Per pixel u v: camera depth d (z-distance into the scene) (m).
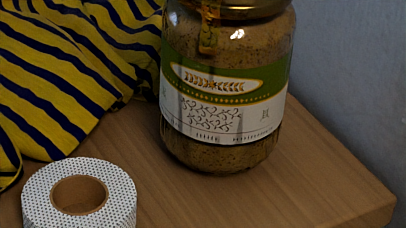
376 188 0.507
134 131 0.536
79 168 0.477
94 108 0.518
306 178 0.510
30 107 0.511
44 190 0.461
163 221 0.476
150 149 0.524
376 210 0.498
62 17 0.605
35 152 0.499
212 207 0.487
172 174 0.507
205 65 0.446
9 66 0.532
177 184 0.500
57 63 0.532
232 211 0.485
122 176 0.473
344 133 0.561
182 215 0.480
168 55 0.463
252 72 0.448
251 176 0.509
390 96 0.508
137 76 0.561
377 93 0.518
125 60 0.579
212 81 0.451
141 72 0.560
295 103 0.569
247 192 0.498
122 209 0.453
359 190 0.505
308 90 0.586
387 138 0.521
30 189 0.461
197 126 0.472
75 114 0.515
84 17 0.587
